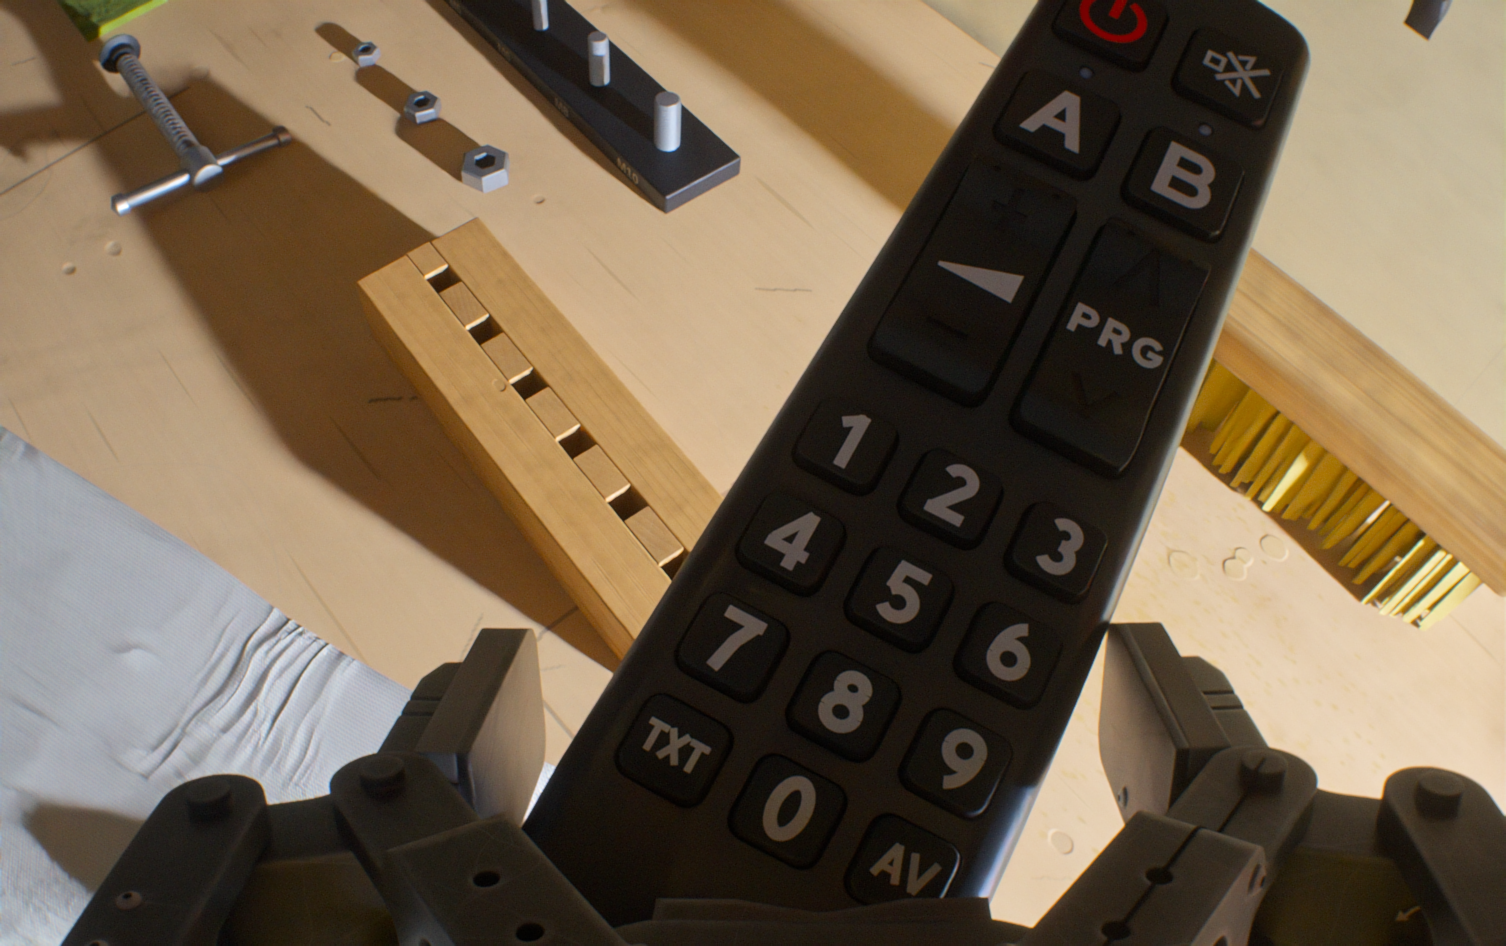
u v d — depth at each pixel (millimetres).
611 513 372
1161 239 189
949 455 174
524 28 506
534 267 455
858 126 501
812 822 154
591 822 155
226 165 460
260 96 494
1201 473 426
